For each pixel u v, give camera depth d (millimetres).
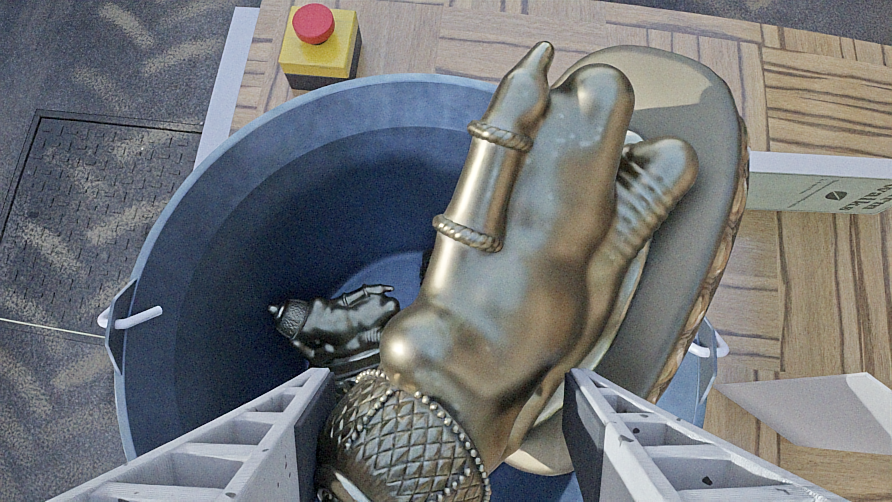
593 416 93
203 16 1620
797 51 627
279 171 369
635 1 1645
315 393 104
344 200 439
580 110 103
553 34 627
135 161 1505
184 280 342
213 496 65
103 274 1421
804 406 426
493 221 102
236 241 378
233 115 598
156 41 1598
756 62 622
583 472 99
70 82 1564
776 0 1657
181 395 335
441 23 629
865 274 559
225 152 332
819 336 542
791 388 415
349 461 92
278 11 632
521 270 102
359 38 604
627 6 638
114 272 1426
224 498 65
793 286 555
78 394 1341
